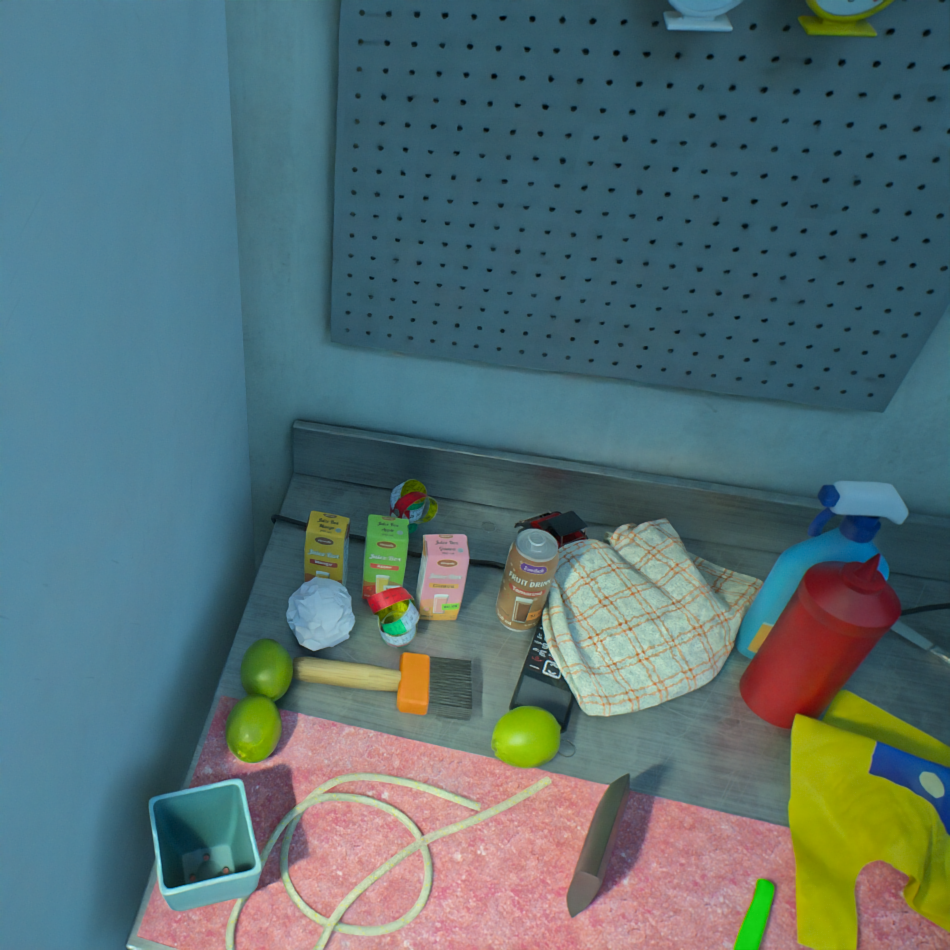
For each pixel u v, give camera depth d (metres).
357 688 0.944
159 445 0.798
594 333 0.937
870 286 0.825
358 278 0.974
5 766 0.593
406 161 0.868
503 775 0.867
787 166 0.773
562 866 0.798
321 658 0.959
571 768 0.873
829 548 0.844
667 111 0.771
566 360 0.969
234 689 0.958
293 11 0.827
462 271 0.932
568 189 0.841
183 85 0.713
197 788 0.778
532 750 0.837
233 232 0.921
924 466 0.961
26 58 0.478
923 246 0.786
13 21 0.460
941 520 0.984
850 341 0.863
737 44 0.722
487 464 1.105
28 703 0.613
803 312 0.857
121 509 0.730
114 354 0.663
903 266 0.802
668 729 0.901
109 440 0.680
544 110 0.799
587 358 0.960
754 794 0.845
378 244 0.938
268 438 1.217
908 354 0.856
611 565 0.990
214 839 0.819
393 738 0.902
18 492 0.549
